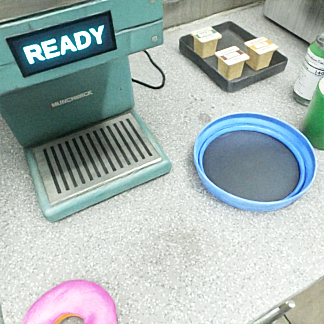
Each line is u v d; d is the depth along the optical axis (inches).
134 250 15.59
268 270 14.66
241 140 19.83
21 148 20.45
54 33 9.72
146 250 15.56
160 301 13.99
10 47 9.42
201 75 24.69
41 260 15.47
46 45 9.87
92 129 19.05
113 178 16.61
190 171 18.62
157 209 17.04
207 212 16.79
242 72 24.50
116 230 16.34
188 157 19.32
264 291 14.07
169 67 25.58
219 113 21.76
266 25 29.24
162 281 14.55
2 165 19.58
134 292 14.29
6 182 18.70
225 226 16.21
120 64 17.20
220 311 13.62
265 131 19.93
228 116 19.78
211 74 23.96
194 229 16.18
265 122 19.87
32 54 9.87
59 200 15.85
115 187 16.78
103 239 16.05
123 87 18.45
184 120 21.47
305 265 14.73
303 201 16.96
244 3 31.37
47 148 18.20
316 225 16.02
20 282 14.82
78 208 16.50
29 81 10.52
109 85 17.87
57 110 17.44
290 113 21.44
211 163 18.77
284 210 16.66
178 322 13.41
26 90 15.70
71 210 16.33
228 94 23.04
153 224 16.47
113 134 18.68
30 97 16.09
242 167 18.34
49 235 16.33
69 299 12.84
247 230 16.01
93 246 15.83
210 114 21.74
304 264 14.77
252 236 15.79
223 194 16.10
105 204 17.40
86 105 18.13
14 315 13.89
